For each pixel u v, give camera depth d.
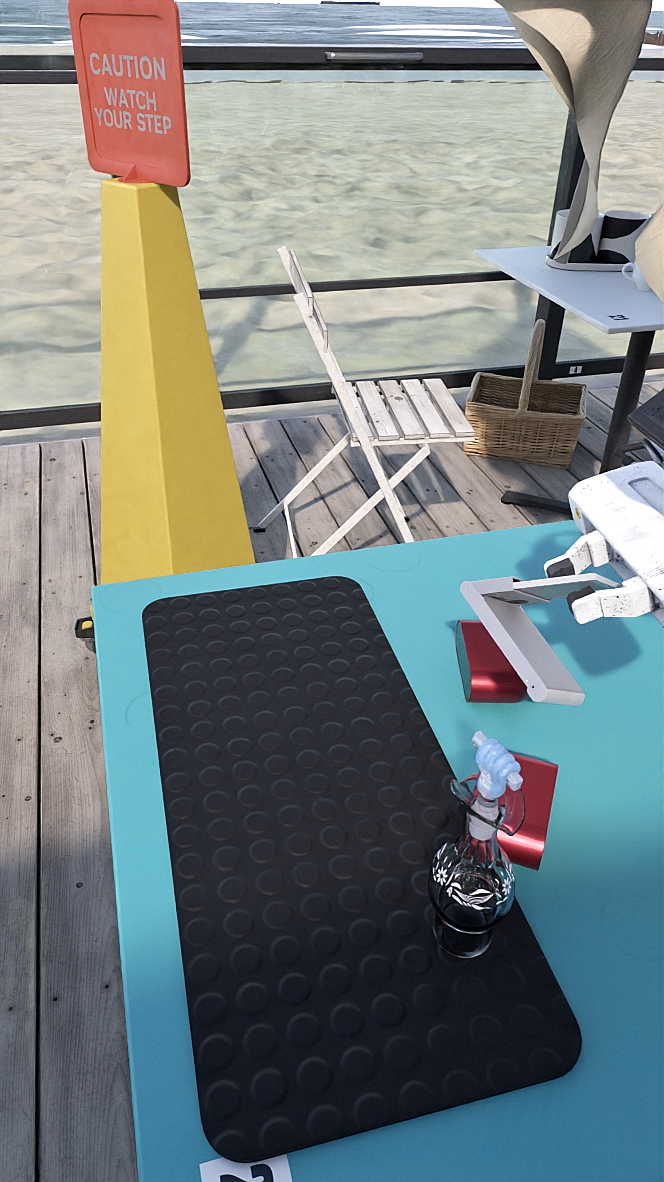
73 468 2.790
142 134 1.360
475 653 0.802
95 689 1.899
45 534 2.444
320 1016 0.548
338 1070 0.520
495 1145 0.491
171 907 0.617
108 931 1.406
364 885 0.630
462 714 0.790
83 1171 1.118
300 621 0.897
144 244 1.407
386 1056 0.528
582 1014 0.556
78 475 2.749
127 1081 1.212
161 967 0.578
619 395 2.283
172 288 1.480
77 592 2.207
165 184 1.405
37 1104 1.204
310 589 0.946
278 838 0.664
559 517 2.574
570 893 0.632
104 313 1.526
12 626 2.082
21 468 2.781
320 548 2.090
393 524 2.521
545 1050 0.532
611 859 0.658
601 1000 0.564
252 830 0.670
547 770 0.681
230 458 1.723
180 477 1.629
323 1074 0.518
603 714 0.793
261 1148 0.484
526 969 0.577
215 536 1.757
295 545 2.415
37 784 1.672
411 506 2.613
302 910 0.611
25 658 1.982
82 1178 1.111
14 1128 1.158
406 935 0.596
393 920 0.606
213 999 0.556
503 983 0.568
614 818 0.691
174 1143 0.489
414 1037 0.538
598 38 1.222
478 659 0.795
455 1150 0.489
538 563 1.007
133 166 1.395
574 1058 0.528
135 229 1.397
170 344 1.513
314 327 1.750
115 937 1.397
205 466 1.673
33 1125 1.163
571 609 0.561
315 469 2.377
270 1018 0.546
